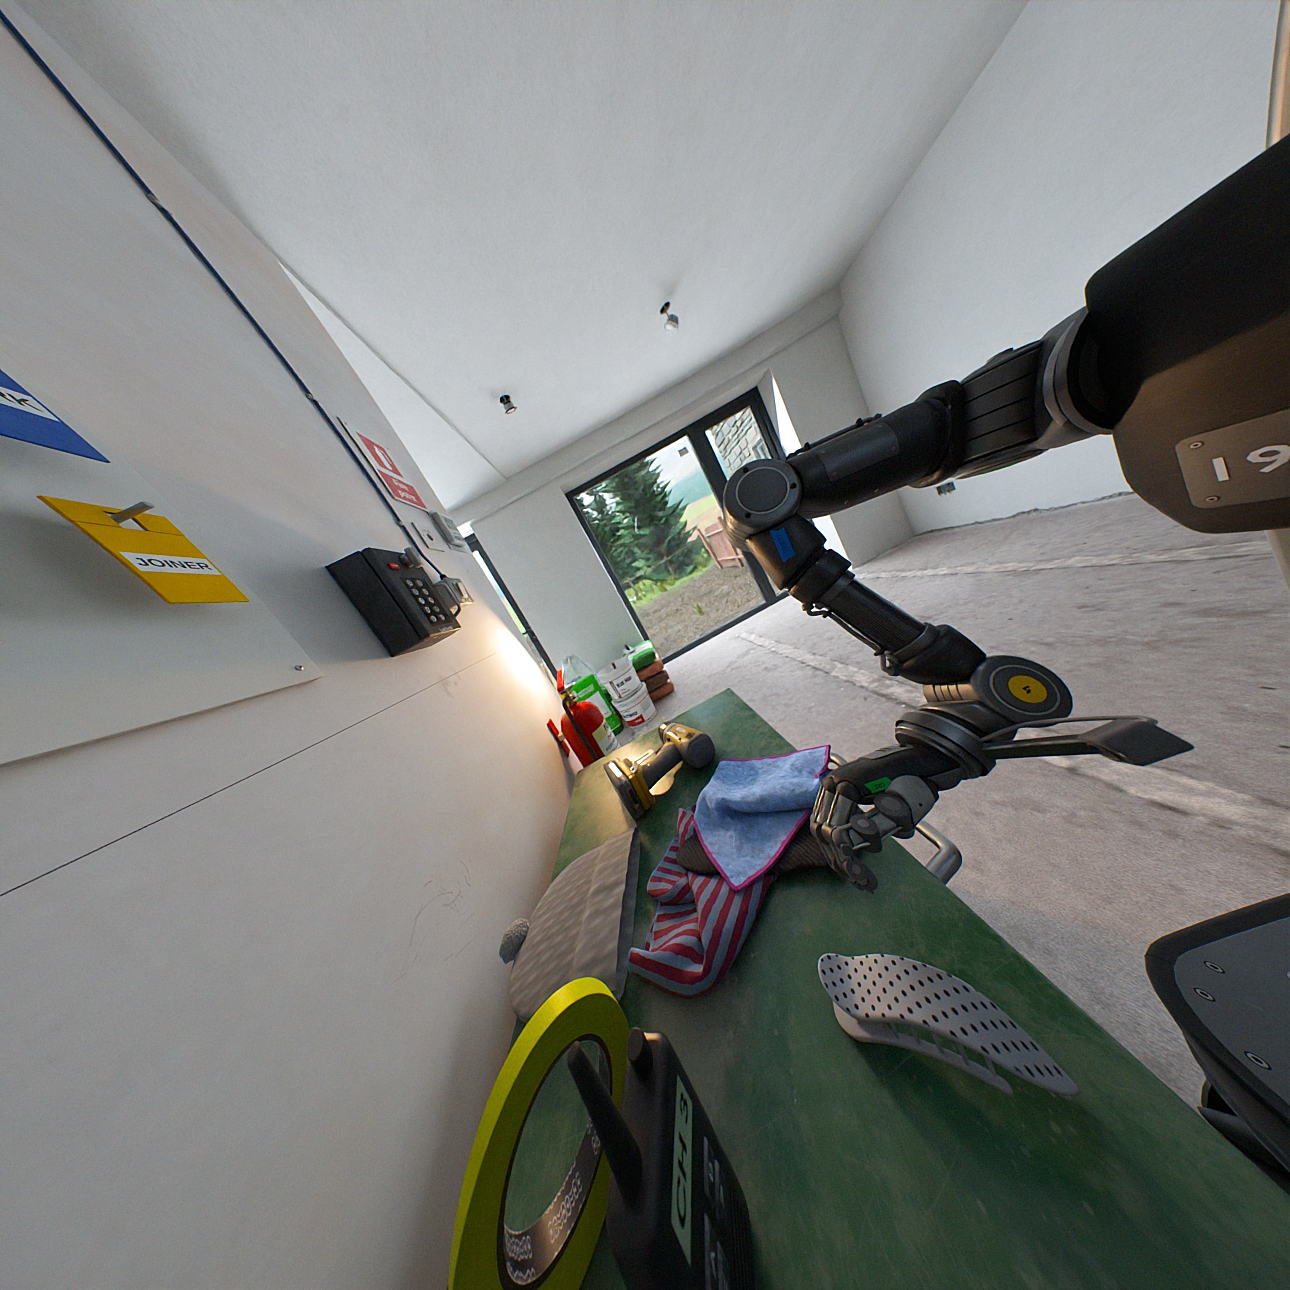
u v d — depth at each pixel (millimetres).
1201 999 459
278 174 990
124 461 416
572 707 1063
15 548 324
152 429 475
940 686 337
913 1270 217
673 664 3383
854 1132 247
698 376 2880
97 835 287
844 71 1537
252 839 342
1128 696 1023
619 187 1349
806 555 354
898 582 2449
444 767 583
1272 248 228
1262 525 264
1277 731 863
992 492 2580
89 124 754
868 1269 221
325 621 518
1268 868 699
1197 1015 452
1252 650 1036
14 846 267
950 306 2343
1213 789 802
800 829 420
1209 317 245
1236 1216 207
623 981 373
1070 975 652
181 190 873
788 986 311
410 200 1107
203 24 845
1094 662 1158
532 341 1716
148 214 728
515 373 1846
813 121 1607
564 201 1290
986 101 2020
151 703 325
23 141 610
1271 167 224
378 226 1121
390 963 393
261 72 892
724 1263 213
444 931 458
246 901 325
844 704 1500
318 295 1198
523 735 890
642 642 3101
